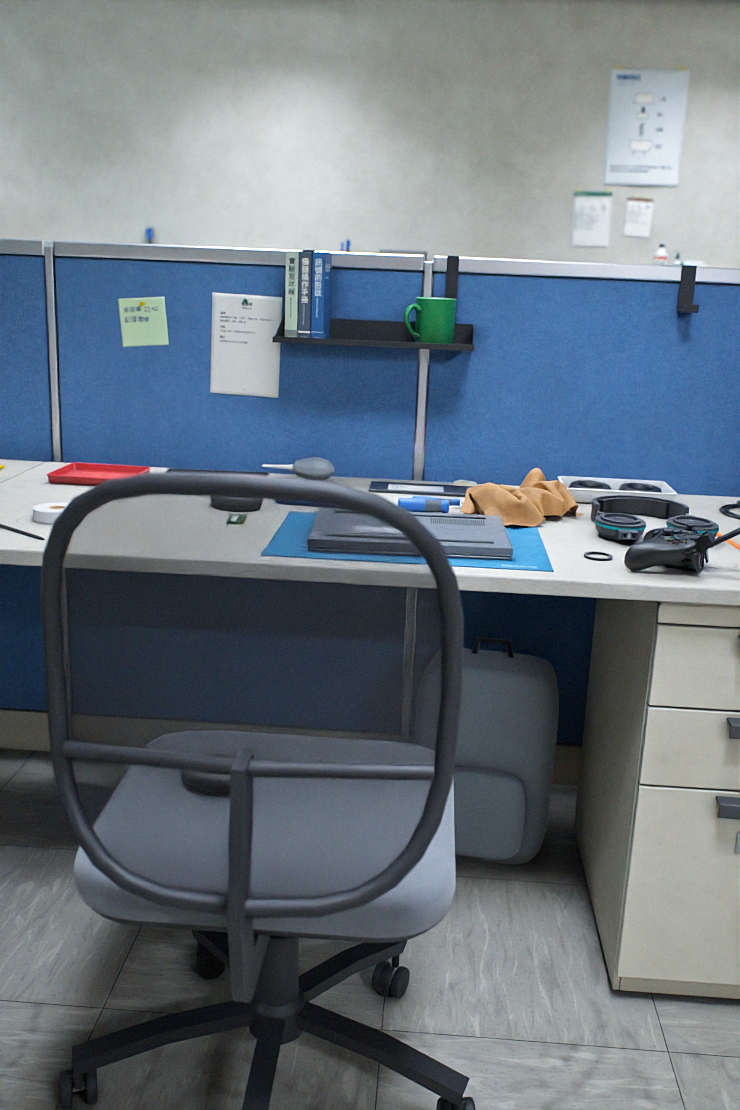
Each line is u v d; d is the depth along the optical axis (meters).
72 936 1.829
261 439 2.241
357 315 2.161
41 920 1.870
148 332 2.195
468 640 2.331
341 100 5.751
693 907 1.657
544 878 2.068
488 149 5.770
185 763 1.086
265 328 2.178
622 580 1.505
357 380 2.196
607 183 5.778
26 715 2.447
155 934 1.844
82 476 1.989
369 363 2.185
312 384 2.204
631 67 5.619
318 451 2.240
